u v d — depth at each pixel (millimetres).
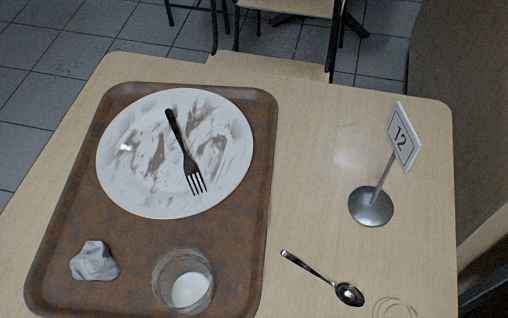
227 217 605
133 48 1923
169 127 694
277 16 1985
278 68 1191
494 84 739
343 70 1812
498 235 696
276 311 533
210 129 689
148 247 581
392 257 571
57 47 1939
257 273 542
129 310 532
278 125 707
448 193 625
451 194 624
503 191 626
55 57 1900
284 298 542
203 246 580
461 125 879
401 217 605
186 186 628
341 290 544
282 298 542
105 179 622
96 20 2047
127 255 575
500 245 724
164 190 625
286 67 1193
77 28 2015
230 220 602
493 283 659
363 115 716
